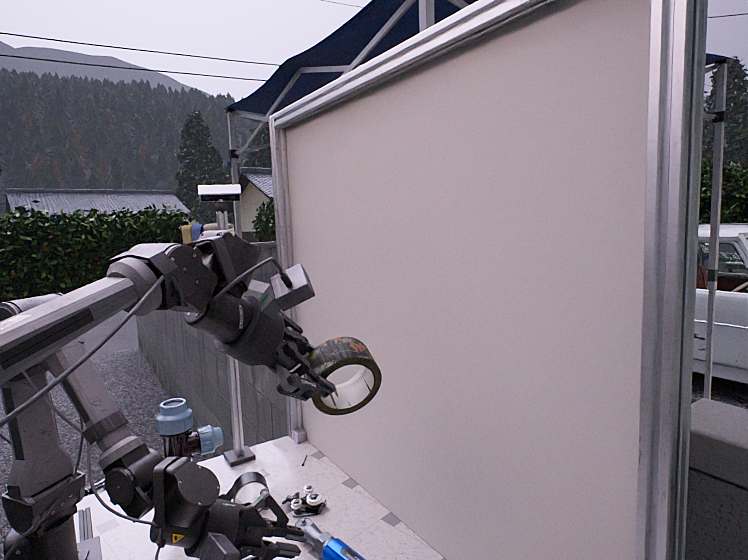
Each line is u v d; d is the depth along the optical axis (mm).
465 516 714
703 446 537
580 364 526
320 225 1025
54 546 700
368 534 832
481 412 664
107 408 652
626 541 500
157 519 593
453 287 688
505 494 640
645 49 438
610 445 505
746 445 505
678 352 417
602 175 484
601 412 510
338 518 880
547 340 560
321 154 991
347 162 906
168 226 11624
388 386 859
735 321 3338
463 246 663
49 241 10387
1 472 2878
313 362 651
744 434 527
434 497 774
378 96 800
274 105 2301
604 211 486
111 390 4268
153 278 430
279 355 566
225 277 509
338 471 1045
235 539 668
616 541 509
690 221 411
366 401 682
